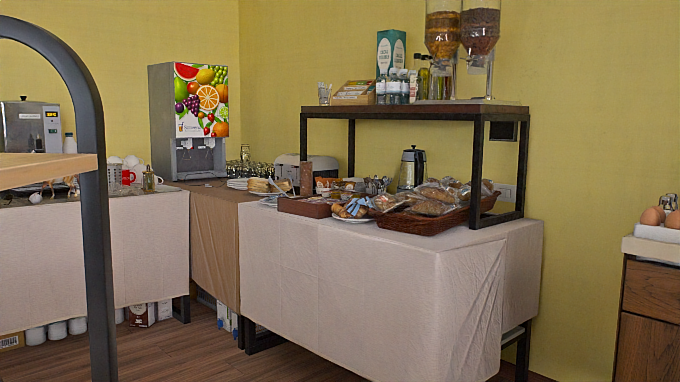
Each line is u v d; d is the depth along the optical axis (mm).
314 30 3021
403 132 2589
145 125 3239
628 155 1830
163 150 3113
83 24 2927
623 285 1253
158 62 3251
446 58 2002
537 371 2165
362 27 2733
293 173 2800
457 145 2359
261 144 3536
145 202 2563
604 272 1927
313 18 3018
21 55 2737
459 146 2351
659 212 1225
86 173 476
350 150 2782
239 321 2498
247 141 3664
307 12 3053
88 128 470
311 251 1995
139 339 2616
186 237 2741
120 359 2401
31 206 2221
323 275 1954
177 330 2731
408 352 1658
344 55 2854
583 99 1927
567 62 1959
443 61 2019
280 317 2195
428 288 1581
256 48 3477
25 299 2244
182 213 2706
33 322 2276
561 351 2079
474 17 1839
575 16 1922
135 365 2345
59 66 462
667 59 1715
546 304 2109
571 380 2059
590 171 1932
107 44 3028
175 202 2675
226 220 2472
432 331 1586
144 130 3239
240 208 2357
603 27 1853
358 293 1819
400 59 2427
